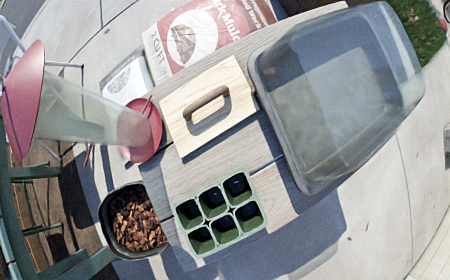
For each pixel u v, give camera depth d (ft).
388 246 2.522
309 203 1.193
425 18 2.823
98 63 2.897
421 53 2.603
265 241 2.616
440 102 2.744
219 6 2.463
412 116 2.730
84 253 2.500
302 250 2.589
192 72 1.276
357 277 2.496
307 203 1.193
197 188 1.213
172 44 2.460
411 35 2.871
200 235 1.171
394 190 2.621
